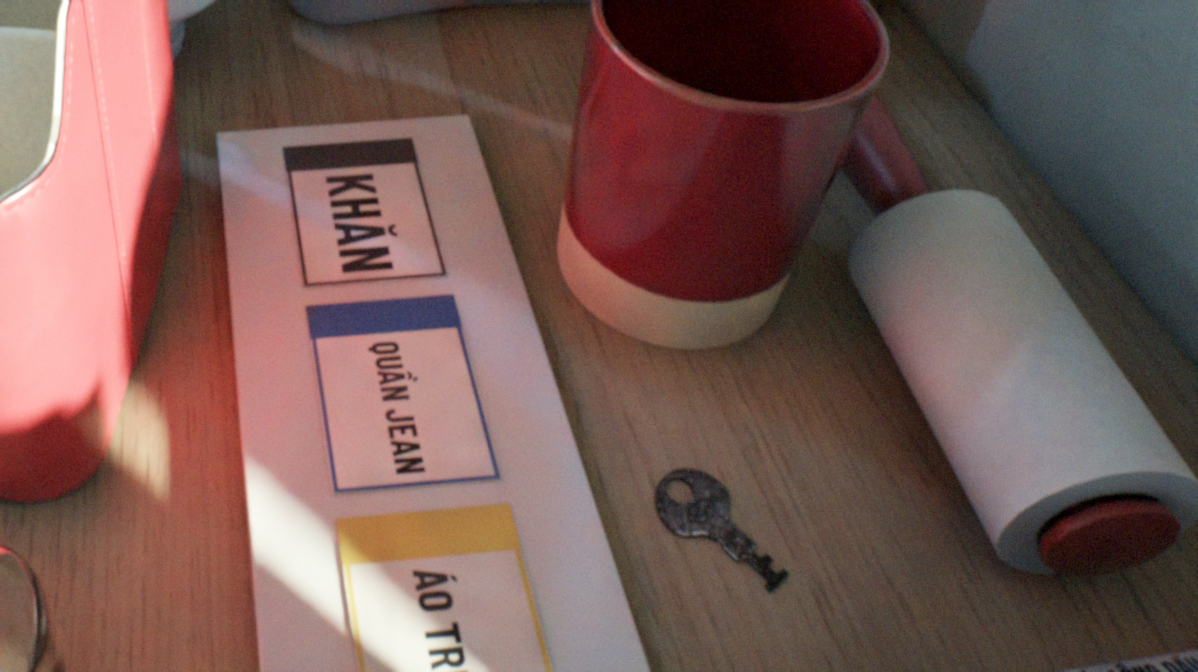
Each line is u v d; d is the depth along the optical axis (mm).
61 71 295
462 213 439
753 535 350
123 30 343
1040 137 466
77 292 322
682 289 380
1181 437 372
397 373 385
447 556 337
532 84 506
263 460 362
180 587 340
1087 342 341
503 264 420
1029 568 337
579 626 322
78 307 325
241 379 385
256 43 530
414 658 316
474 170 456
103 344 354
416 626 322
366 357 390
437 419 371
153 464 371
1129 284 426
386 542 341
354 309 405
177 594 339
